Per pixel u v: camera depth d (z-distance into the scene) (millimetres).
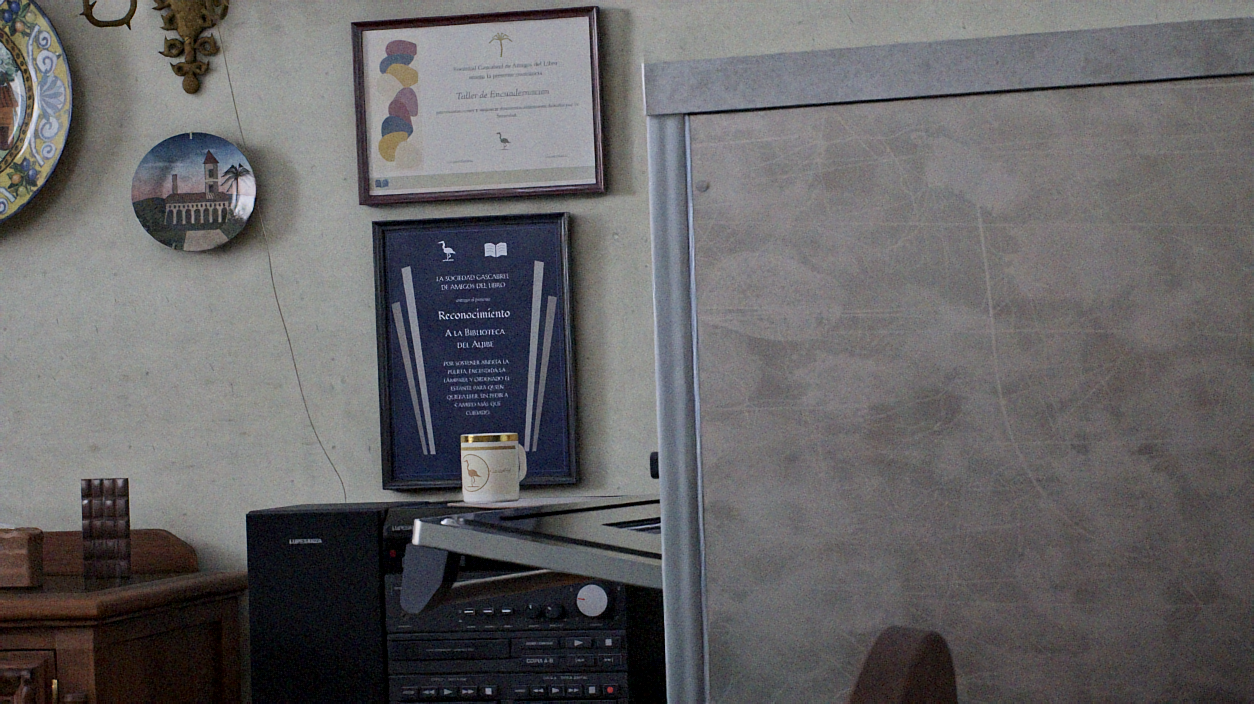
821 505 2229
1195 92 2122
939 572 2195
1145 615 2138
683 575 2270
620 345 3993
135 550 4089
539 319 4002
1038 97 2165
